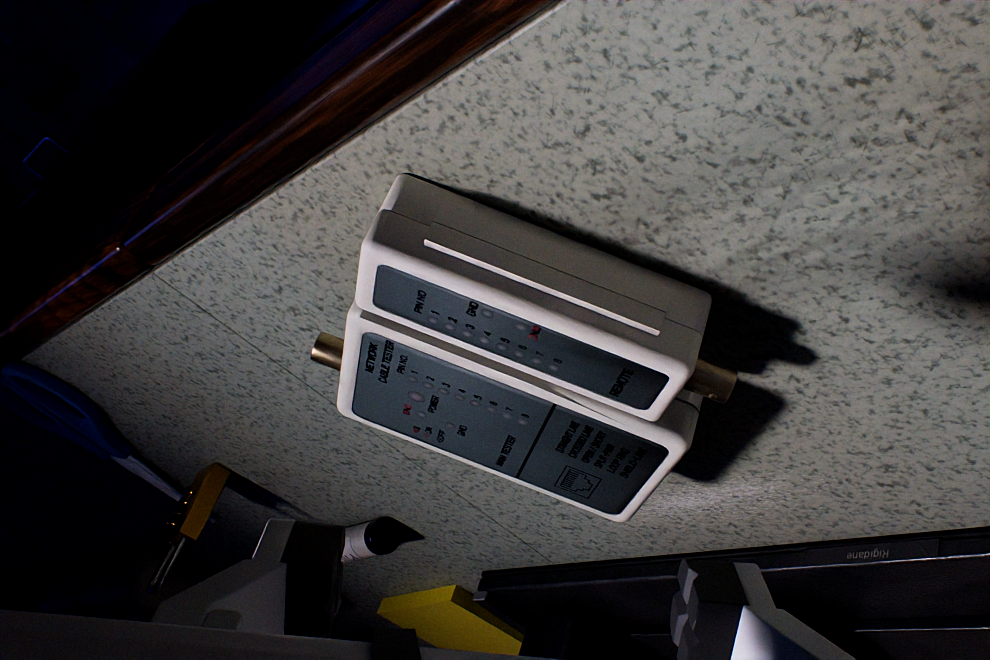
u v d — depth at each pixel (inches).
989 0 7.26
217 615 6.40
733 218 9.81
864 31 7.76
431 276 10.25
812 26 7.87
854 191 9.06
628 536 16.26
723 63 8.40
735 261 10.29
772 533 14.68
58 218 44.93
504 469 13.25
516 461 12.96
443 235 10.31
